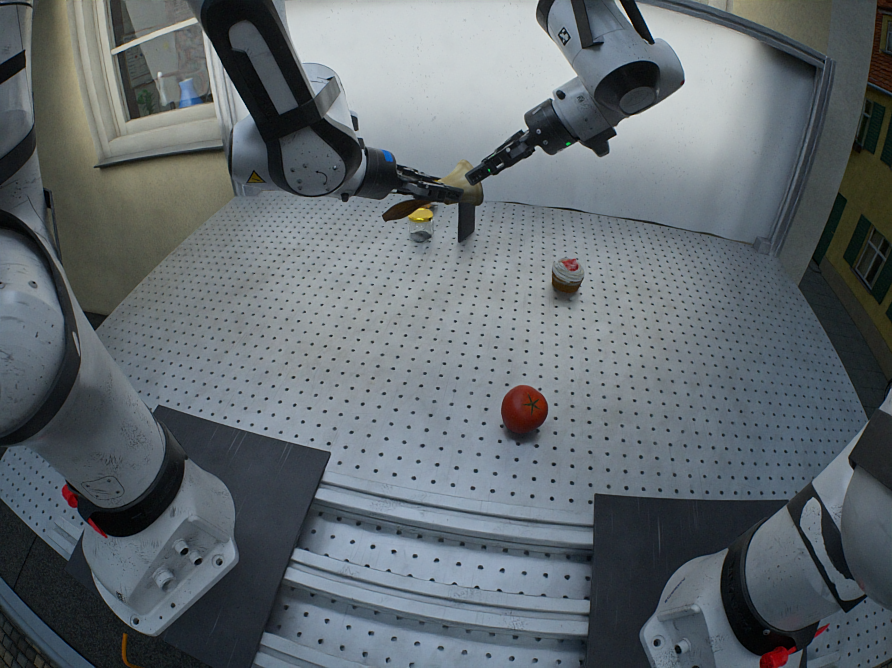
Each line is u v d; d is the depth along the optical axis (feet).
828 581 0.505
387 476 1.716
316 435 1.864
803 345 2.246
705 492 1.589
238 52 0.894
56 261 0.643
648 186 3.201
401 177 1.898
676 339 2.301
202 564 1.208
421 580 1.270
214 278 2.812
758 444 1.719
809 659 0.863
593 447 1.795
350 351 2.261
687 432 1.818
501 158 1.781
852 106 2.315
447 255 2.947
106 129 4.228
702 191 3.070
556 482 1.677
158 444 1.051
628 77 1.213
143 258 5.544
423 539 1.508
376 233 3.189
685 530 1.314
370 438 1.857
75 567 1.108
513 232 3.187
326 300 2.589
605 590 1.188
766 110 2.413
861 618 0.884
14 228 0.555
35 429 0.485
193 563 1.129
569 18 1.237
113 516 0.919
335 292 2.647
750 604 0.711
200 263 2.975
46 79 3.478
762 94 2.347
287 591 1.327
